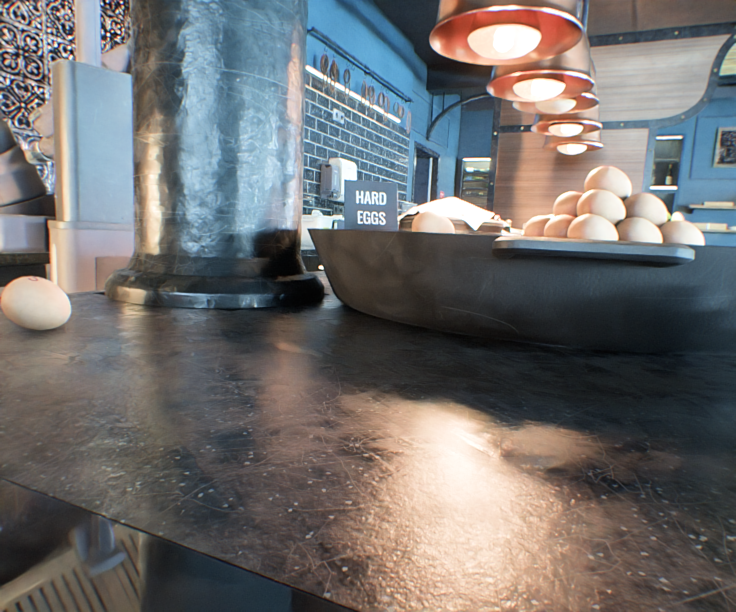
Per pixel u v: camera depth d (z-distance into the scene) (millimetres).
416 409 290
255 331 488
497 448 241
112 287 645
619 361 437
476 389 334
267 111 641
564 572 153
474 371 380
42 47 2223
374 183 745
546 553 162
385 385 333
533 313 451
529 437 257
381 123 5181
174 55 604
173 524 167
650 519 185
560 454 238
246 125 628
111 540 156
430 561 155
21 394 283
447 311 491
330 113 4265
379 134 5172
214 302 611
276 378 337
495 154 2952
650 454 243
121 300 633
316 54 3999
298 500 186
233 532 164
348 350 428
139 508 176
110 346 402
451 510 184
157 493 186
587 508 190
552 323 451
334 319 577
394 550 159
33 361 350
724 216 6728
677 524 183
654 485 212
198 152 617
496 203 2985
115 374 329
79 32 1229
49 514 168
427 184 7265
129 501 180
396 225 742
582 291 427
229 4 600
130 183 1198
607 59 2674
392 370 371
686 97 2553
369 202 739
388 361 397
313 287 707
